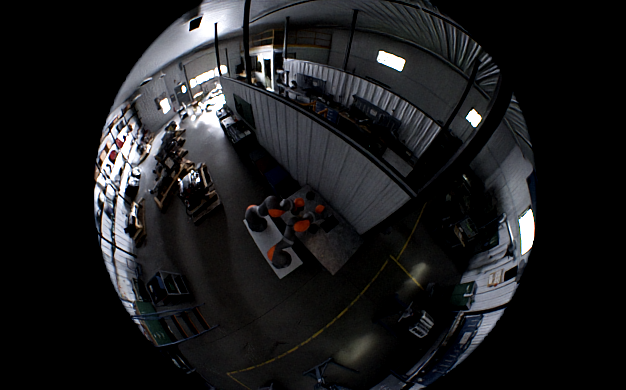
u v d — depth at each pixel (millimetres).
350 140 1128
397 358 1162
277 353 1378
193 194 2166
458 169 545
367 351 1460
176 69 2985
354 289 2293
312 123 1424
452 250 2753
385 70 4902
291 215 2036
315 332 1767
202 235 2436
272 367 1100
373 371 1016
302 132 1671
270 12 1275
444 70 2466
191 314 1359
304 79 4445
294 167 2471
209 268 2112
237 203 2961
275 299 2065
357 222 1902
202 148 3781
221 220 2699
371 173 1229
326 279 2374
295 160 2232
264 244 1766
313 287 2273
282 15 1996
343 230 1997
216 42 1658
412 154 3173
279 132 2132
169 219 2391
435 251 2751
